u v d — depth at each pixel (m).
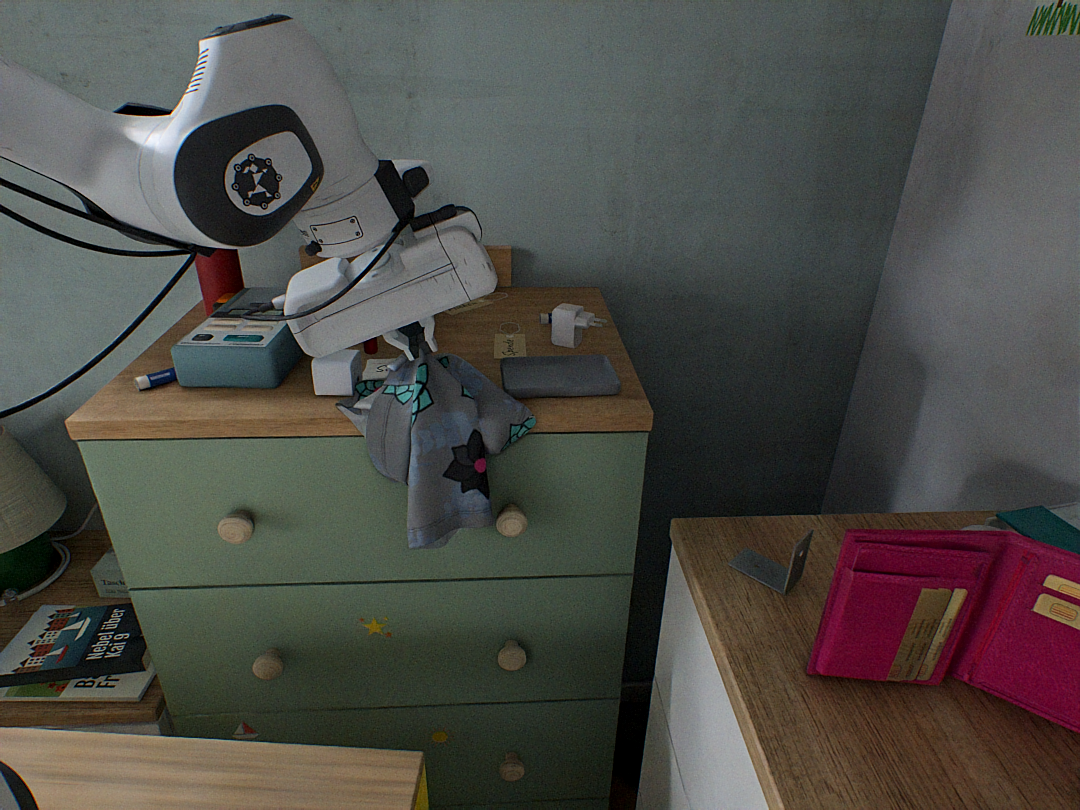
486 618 0.854
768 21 0.945
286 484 0.744
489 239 1.060
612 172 1.025
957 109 0.939
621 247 1.079
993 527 0.559
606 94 0.975
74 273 1.044
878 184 1.059
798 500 1.335
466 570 0.816
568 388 0.748
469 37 0.931
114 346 0.464
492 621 0.857
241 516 0.735
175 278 0.504
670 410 1.222
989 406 0.886
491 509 0.734
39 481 1.092
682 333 1.154
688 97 0.983
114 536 0.761
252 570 0.796
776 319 1.153
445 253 0.626
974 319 0.911
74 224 1.011
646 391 1.201
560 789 1.023
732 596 0.571
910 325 1.052
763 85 0.982
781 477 1.306
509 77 0.957
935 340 0.992
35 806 0.428
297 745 0.647
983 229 0.892
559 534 0.800
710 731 0.562
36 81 0.468
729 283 1.118
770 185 1.049
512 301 1.032
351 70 0.940
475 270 0.642
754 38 0.953
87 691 0.937
